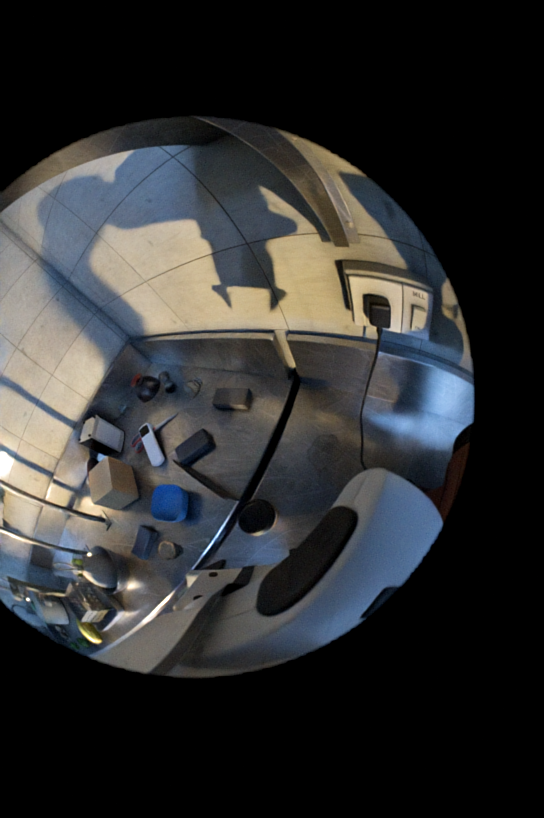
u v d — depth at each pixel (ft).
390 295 0.420
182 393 2.310
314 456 1.187
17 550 1.621
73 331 2.263
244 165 0.346
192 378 2.345
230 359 1.840
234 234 0.780
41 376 2.070
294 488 1.158
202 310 1.547
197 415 2.013
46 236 1.158
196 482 1.627
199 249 0.980
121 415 2.843
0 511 1.408
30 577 1.565
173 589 1.108
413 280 0.269
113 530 1.810
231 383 1.972
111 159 0.354
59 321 2.090
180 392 2.339
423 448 0.591
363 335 0.844
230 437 1.676
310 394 1.430
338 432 1.152
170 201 0.686
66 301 2.080
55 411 2.280
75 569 1.073
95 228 1.013
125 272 1.473
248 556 1.045
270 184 0.404
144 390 2.534
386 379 0.848
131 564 1.446
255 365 1.703
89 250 1.301
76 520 2.261
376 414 0.999
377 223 0.242
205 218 0.745
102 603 1.108
